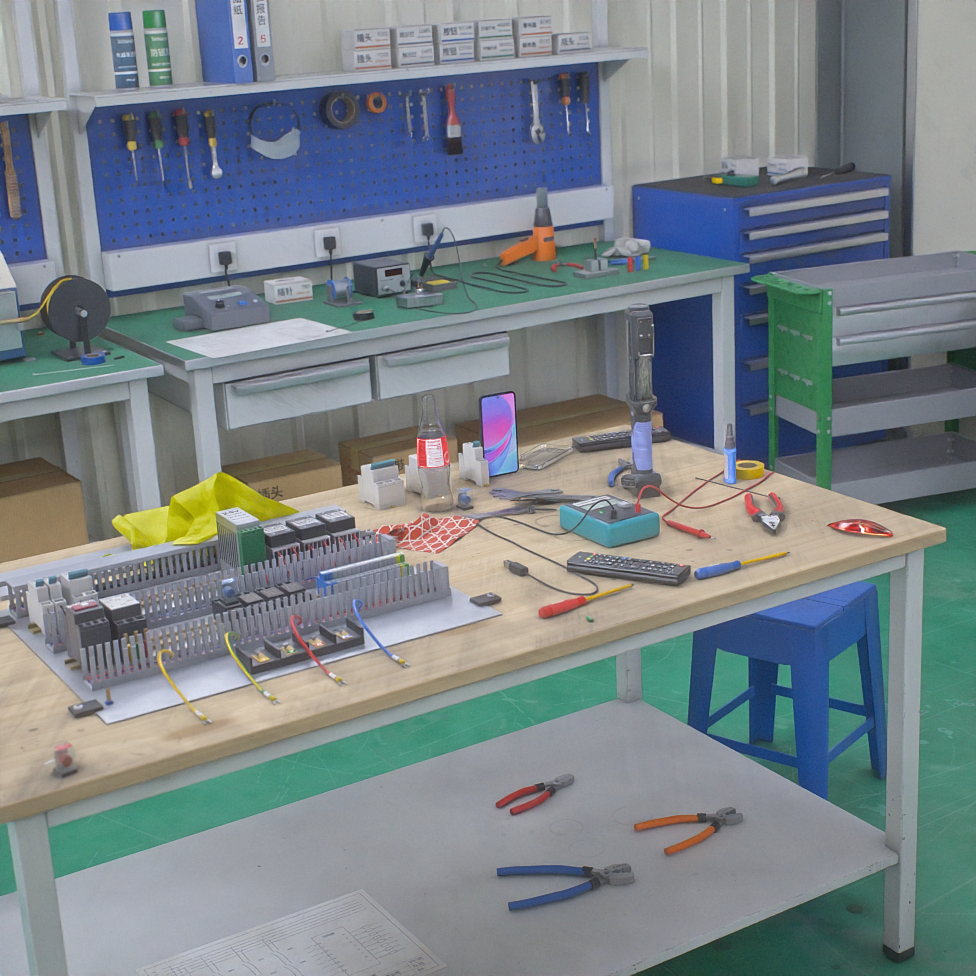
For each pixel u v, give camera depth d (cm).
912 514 542.7
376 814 321.6
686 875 294.2
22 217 478.7
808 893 287.4
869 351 516.7
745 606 264.1
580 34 544.1
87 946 282.6
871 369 596.9
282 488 490.2
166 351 449.6
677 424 596.6
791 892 287.1
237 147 514.0
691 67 597.4
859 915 319.4
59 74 480.9
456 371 486.0
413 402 567.1
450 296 503.8
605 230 585.2
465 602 258.6
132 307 508.0
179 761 214.1
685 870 295.8
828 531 282.2
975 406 534.0
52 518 450.3
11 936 286.8
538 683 430.5
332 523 276.6
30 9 472.6
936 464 568.0
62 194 487.5
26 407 421.4
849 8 618.1
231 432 532.8
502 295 500.9
